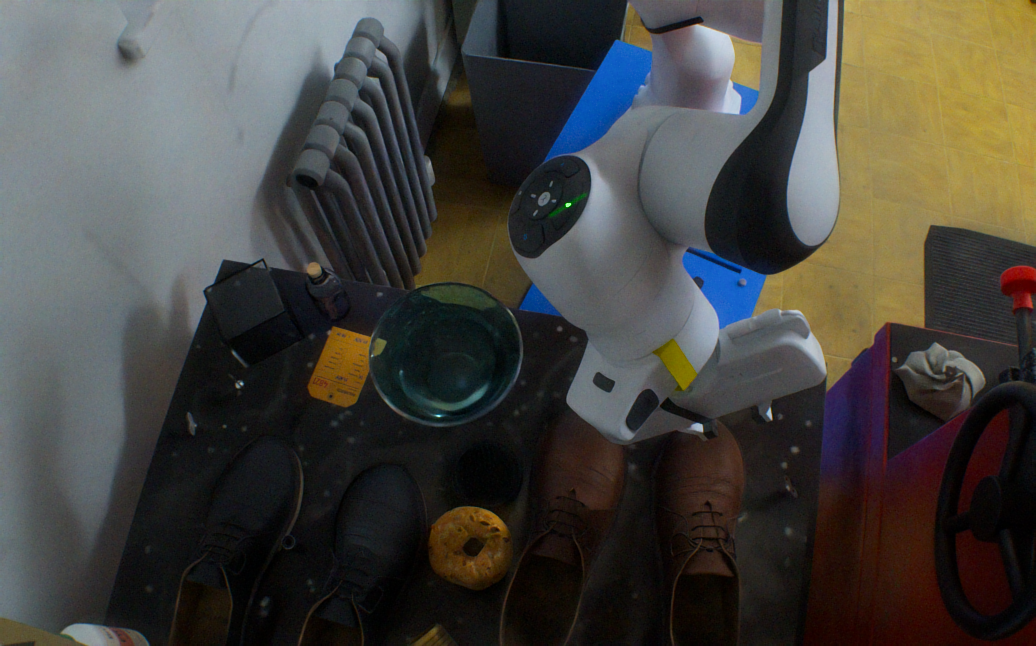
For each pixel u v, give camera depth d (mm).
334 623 736
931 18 2236
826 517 993
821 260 1876
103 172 762
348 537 748
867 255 1880
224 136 1011
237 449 838
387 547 744
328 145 1103
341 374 872
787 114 441
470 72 1571
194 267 999
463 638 753
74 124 696
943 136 2036
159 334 936
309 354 884
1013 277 550
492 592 772
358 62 1163
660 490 788
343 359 880
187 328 1006
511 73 1550
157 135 851
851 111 2071
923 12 2247
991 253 1872
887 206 1940
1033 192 1958
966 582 575
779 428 836
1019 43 2201
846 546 891
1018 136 2040
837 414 1036
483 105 1672
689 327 541
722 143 464
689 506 752
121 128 777
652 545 788
